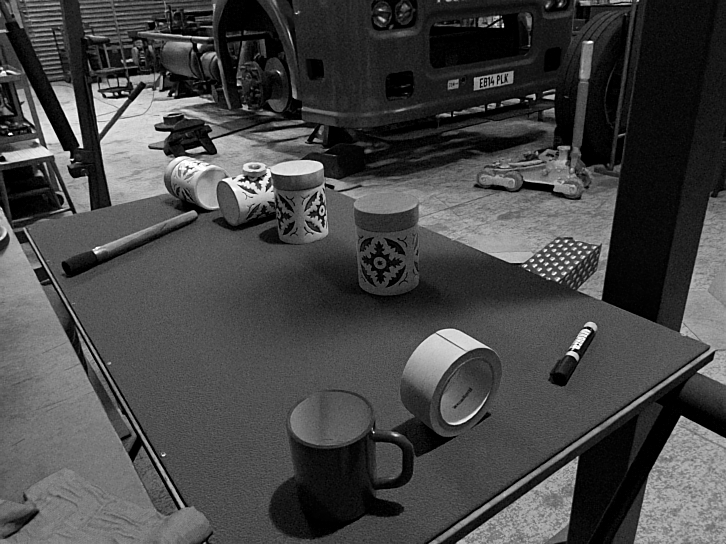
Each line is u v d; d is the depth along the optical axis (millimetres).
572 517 1237
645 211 897
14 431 574
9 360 689
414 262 942
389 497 574
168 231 1238
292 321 886
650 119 849
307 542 532
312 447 506
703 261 2824
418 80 3994
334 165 4293
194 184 1303
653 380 714
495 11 4190
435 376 597
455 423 638
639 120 862
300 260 1083
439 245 1111
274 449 642
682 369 741
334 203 1357
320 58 3897
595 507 1173
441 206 3700
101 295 998
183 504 587
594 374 731
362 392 723
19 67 9782
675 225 872
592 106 3957
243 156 5081
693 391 743
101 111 7503
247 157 5043
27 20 10068
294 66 4124
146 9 11072
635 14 3916
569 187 3649
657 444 785
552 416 666
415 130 4192
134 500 487
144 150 5473
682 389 752
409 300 926
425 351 621
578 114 3576
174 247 1171
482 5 4080
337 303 929
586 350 778
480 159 4608
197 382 760
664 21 793
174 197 1460
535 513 1557
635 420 1033
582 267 2625
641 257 926
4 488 507
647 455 787
